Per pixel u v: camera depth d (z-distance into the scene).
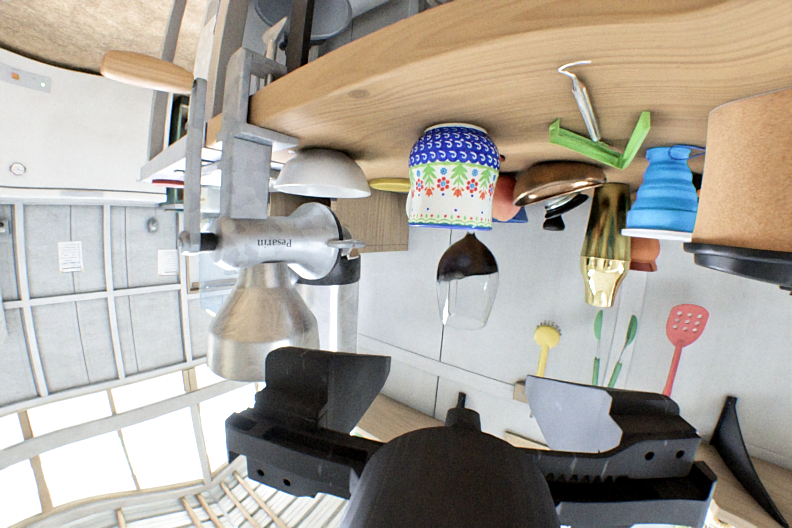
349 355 0.121
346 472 0.082
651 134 0.212
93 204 1.868
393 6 0.896
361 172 0.386
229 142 0.285
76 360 1.843
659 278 0.535
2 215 1.361
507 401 0.756
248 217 0.306
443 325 0.872
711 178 0.143
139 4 0.881
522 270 0.719
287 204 0.827
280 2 0.674
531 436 0.717
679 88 0.132
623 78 0.142
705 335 0.474
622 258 0.418
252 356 0.289
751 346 0.409
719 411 0.443
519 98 0.194
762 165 0.110
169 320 2.508
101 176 1.486
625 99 0.166
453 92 0.196
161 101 0.660
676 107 0.155
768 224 0.108
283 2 0.681
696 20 0.080
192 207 0.261
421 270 0.902
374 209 0.724
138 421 2.232
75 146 1.321
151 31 1.095
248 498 2.825
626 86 0.149
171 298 2.511
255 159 0.303
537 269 0.696
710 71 0.105
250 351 0.289
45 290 1.638
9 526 1.499
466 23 0.143
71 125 1.273
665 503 0.059
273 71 0.306
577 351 0.646
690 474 0.064
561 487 0.075
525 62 0.148
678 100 0.145
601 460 0.070
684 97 0.139
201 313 2.762
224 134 0.293
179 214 2.458
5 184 1.049
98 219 1.945
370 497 0.055
